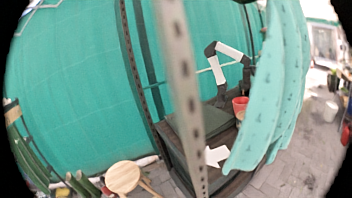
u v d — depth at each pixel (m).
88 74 0.811
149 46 1.014
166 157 0.856
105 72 0.871
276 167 0.716
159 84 1.072
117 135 1.034
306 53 0.174
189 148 0.183
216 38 1.372
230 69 1.595
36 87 0.475
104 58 0.842
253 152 0.231
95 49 0.773
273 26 0.147
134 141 1.130
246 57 0.602
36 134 0.492
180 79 0.144
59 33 0.543
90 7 0.626
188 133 0.169
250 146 0.233
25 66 0.335
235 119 0.564
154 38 1.024
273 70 0.171
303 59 0.188
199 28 1.221
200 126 0.178
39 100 0.514
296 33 0.146
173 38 0.127
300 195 0.286
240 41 1.649
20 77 0.301
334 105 0.578
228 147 0.440
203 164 0.211
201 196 0.261
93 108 0.885
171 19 0.120
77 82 0.754
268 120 0.200
